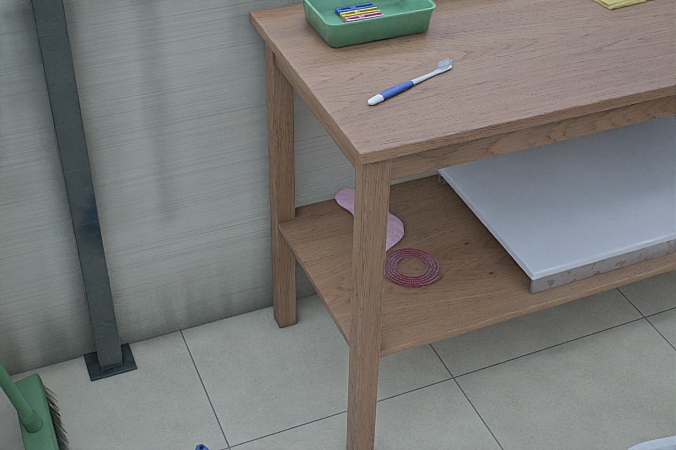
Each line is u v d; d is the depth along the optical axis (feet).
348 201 6.733
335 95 5.027
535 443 6.360
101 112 5.853
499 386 6.755
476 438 6.387
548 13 5.838
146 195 6.331
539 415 6.551
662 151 7.004
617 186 6.649
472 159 5.036
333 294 6.016
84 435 6.350
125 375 6.779
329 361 6.920
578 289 6.088
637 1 5.972
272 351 6.989
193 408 6.552
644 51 5.476
